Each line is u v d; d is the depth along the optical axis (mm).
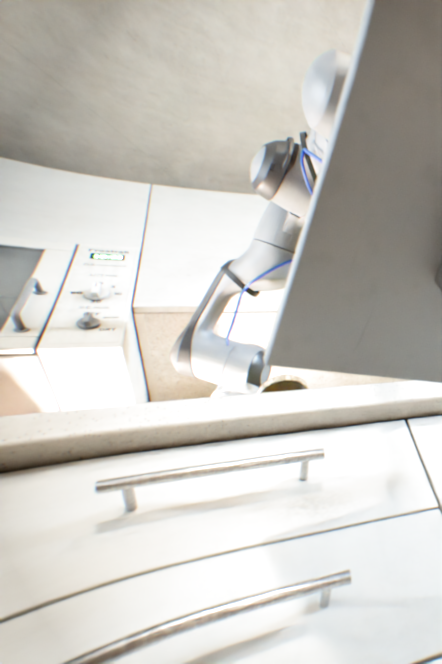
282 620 428
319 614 438
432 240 400
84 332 980
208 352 955
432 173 362
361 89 310
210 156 1703
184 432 535
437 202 379
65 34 1458
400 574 483
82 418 508
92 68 1498
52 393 990
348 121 319
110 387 1020
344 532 504
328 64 574
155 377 1213
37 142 1565
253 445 564
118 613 414
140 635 367
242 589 440
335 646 421
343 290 400
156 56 1511
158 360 1185
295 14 1548
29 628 406
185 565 447
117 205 1408
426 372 500
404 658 426
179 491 500
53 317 996
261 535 482
